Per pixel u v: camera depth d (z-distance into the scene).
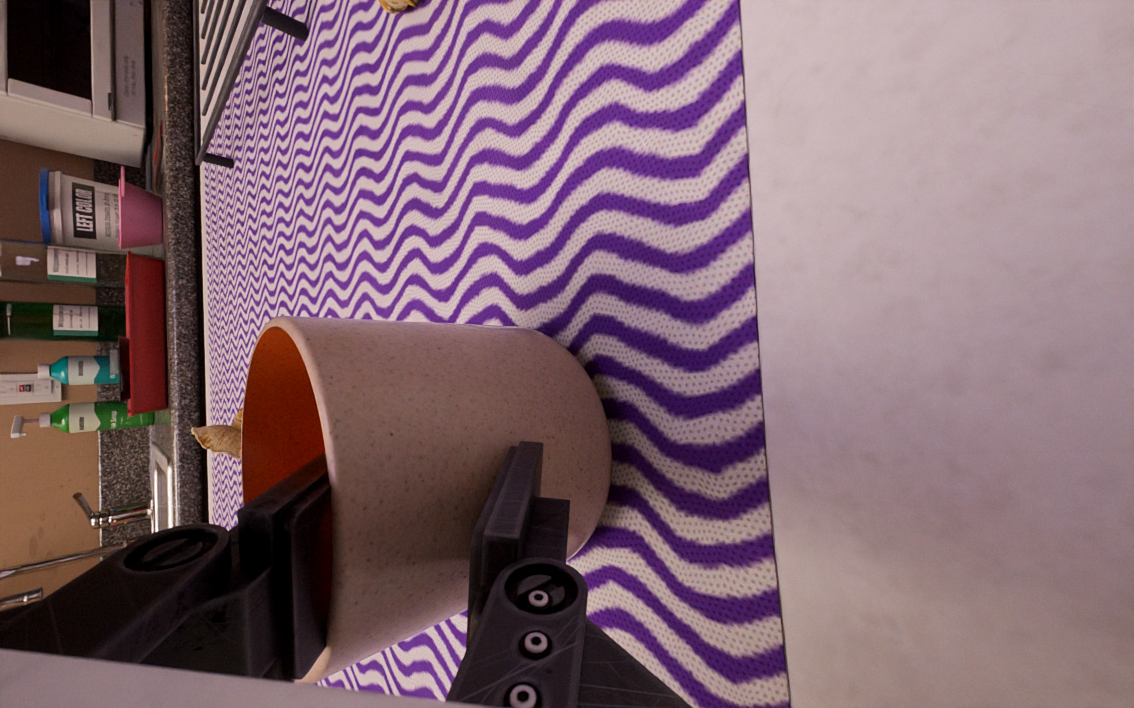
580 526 0.121
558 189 0.151
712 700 0.114
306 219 0.344
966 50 0.079
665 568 0.123
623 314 0.132
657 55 0.123
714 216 0.112
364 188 0.265
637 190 0.128
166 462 0.821
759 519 0.105
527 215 0.162
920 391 0.084
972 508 0.080
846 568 0.093
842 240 0.093
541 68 0.156
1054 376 0.072
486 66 0.178
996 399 0.077
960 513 0.081
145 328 0.805
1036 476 0.074
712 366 0.113
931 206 0.083
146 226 0.841
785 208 0.101
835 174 0.094
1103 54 0.068
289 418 0.135
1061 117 0.072
